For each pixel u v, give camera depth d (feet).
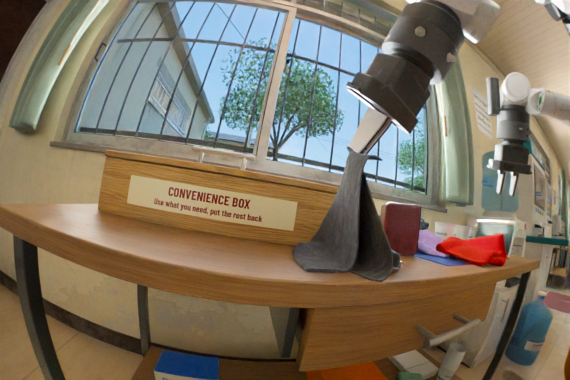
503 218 2.385
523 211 3.009
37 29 1.368
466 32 0.460
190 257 0.573
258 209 1.078
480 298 0.801
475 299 0.787
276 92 2.809
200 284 0.491
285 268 0.651
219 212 1.038
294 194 1.119
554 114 0.597
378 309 0.640
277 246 1.011
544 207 3.054
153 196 0.967
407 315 0.670
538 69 3.058
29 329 0.361
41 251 1.777
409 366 1.801
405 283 0.619
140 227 0.790
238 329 2.424
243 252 0.772
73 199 1.982
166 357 1.417
